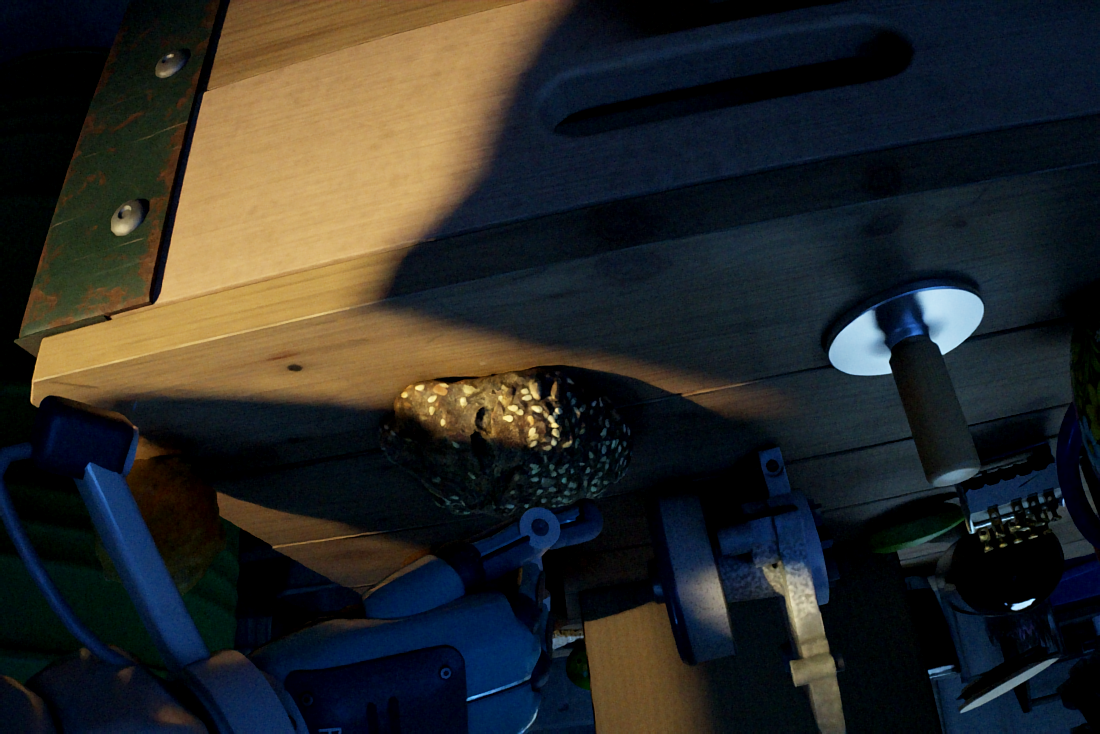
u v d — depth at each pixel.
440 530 0.491
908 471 0.493
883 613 0.604
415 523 0.475
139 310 0.300
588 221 0.271
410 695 0.165
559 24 0.325
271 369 0.305
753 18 0.304
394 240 0.285
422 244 0.281
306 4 0.377
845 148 0.264
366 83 0.333
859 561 0.628
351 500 0.433
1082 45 0.266
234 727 0.140
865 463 0.469
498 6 0.342
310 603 2.795
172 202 0.324
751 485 0.467
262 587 3.018
